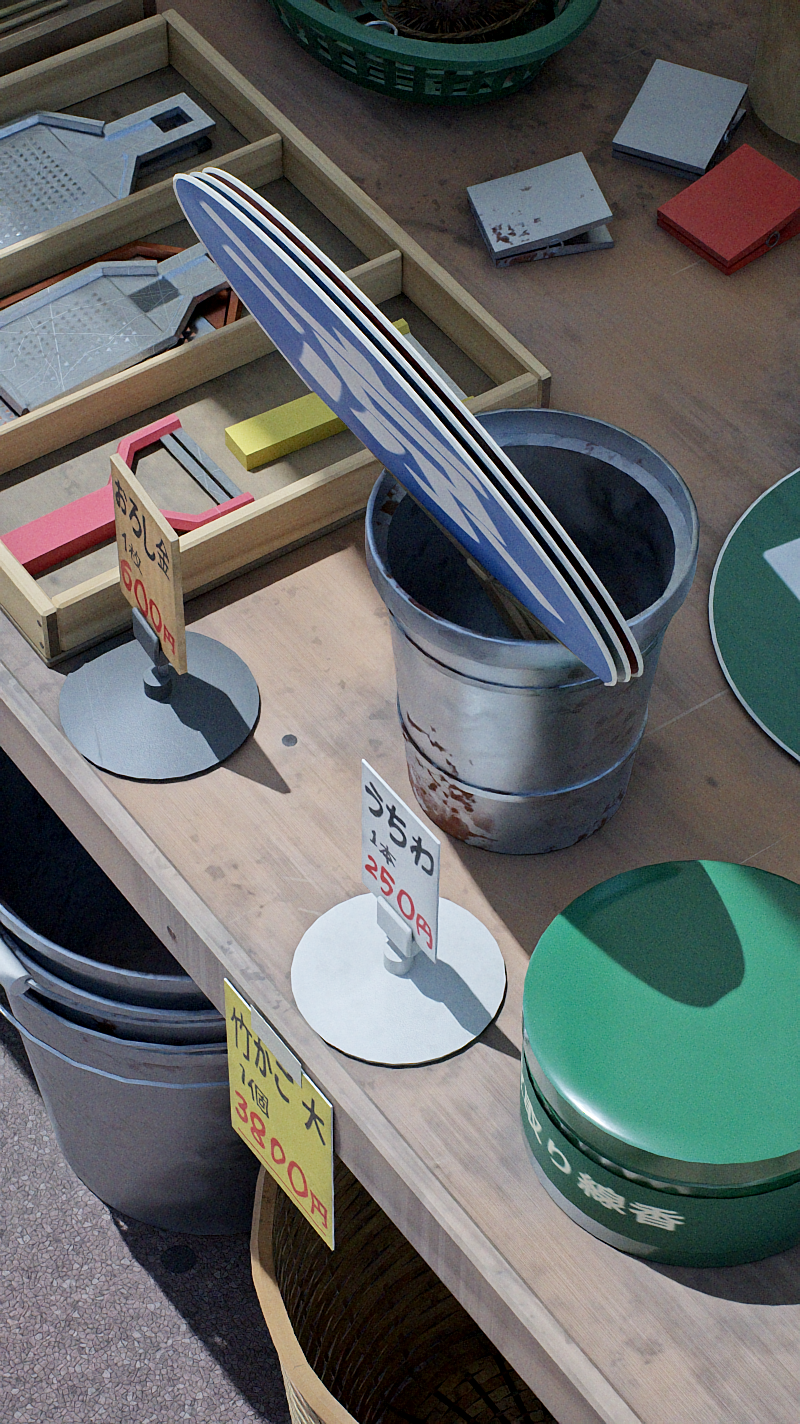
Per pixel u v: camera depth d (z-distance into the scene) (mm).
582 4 1619
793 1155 1151
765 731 1372
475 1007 1273
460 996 1275
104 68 1637
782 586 1428
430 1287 1912
